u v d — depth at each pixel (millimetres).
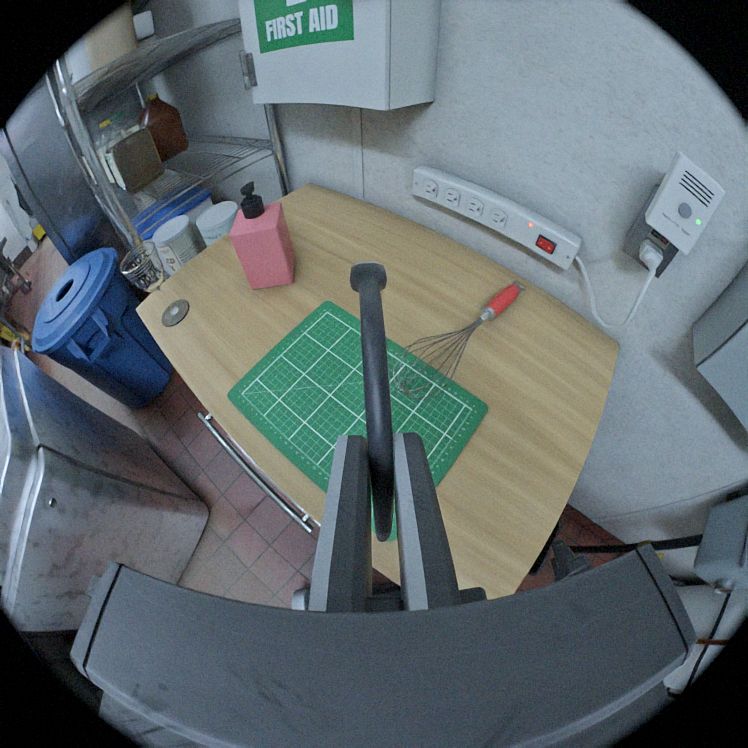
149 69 472
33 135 355
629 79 142
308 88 326
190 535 948
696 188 146
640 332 401
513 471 354
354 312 475
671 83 98
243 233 395
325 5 180
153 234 750
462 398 401
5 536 197
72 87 131
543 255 423
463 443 371
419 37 231
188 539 937
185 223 711
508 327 462
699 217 165
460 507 335
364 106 314
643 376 446
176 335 461
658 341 379
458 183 435
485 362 431
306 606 818
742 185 107
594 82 182
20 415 357
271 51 280
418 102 334
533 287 508
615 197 291
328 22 207
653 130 174
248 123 625
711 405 332
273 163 714
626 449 598
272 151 627
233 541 1058
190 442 1264
